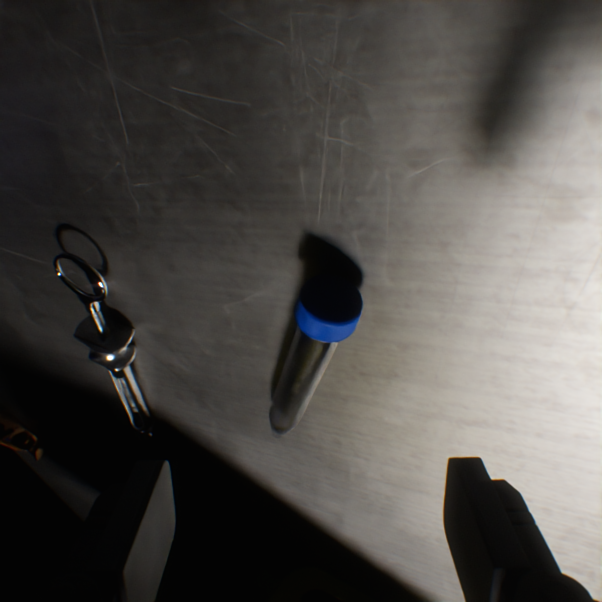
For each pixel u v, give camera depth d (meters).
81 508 0.635
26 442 0.494
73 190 0.243
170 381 0.325
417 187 0.169
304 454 0.314
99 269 0.277
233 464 0.365
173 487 0.447
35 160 0.241
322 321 0.193
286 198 0.194
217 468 0.382
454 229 0.173
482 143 0.151
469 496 0.123
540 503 0.249
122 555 0.109
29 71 0.207
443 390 0.226
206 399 0.320
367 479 0.302
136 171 0.218
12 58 0.206
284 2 0.148
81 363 0.363
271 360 0.265
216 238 0.224
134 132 0.204
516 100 0.140
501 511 0.119
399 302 0.204
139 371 0.334
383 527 0.332
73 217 0.257
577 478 0.226
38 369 0.403
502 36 0.131
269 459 0.337
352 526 0.350
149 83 0.186
